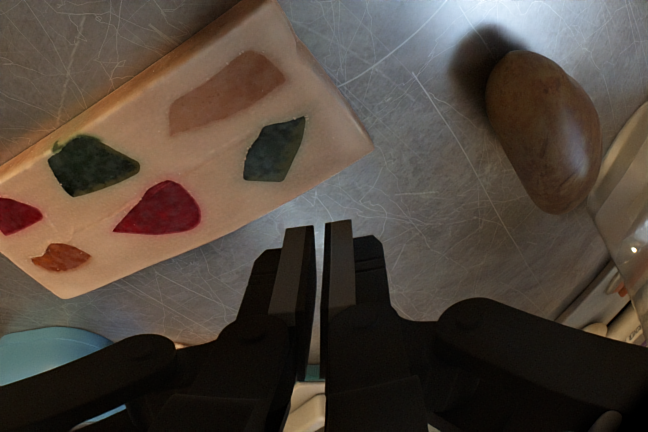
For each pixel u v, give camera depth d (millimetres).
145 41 178
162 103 164
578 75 154
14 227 196
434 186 183
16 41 185
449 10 157
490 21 156
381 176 184
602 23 144
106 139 172
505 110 138
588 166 111
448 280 203
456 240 192
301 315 66
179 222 181
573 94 120
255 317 67
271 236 201
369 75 170
